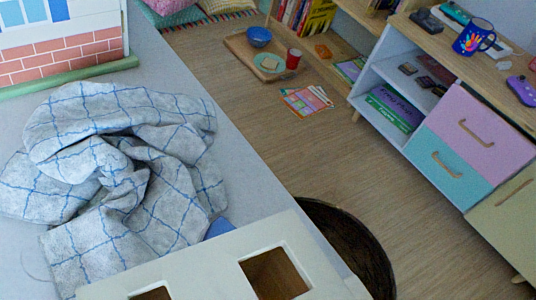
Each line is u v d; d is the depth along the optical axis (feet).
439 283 4.450
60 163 1.222
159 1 6.010
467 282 4.507
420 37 4.293
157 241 1.302
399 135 5.219
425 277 4.470
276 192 1.504
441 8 4.565
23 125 1.529
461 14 4.471
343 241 4.072
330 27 6.827
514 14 4.492
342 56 6.360
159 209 1.289
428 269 4.537
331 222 4.028
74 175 1.229
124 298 0.762
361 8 5.407
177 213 1.259
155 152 1.333
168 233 1.291
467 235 4.904
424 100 4.712
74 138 1.265
